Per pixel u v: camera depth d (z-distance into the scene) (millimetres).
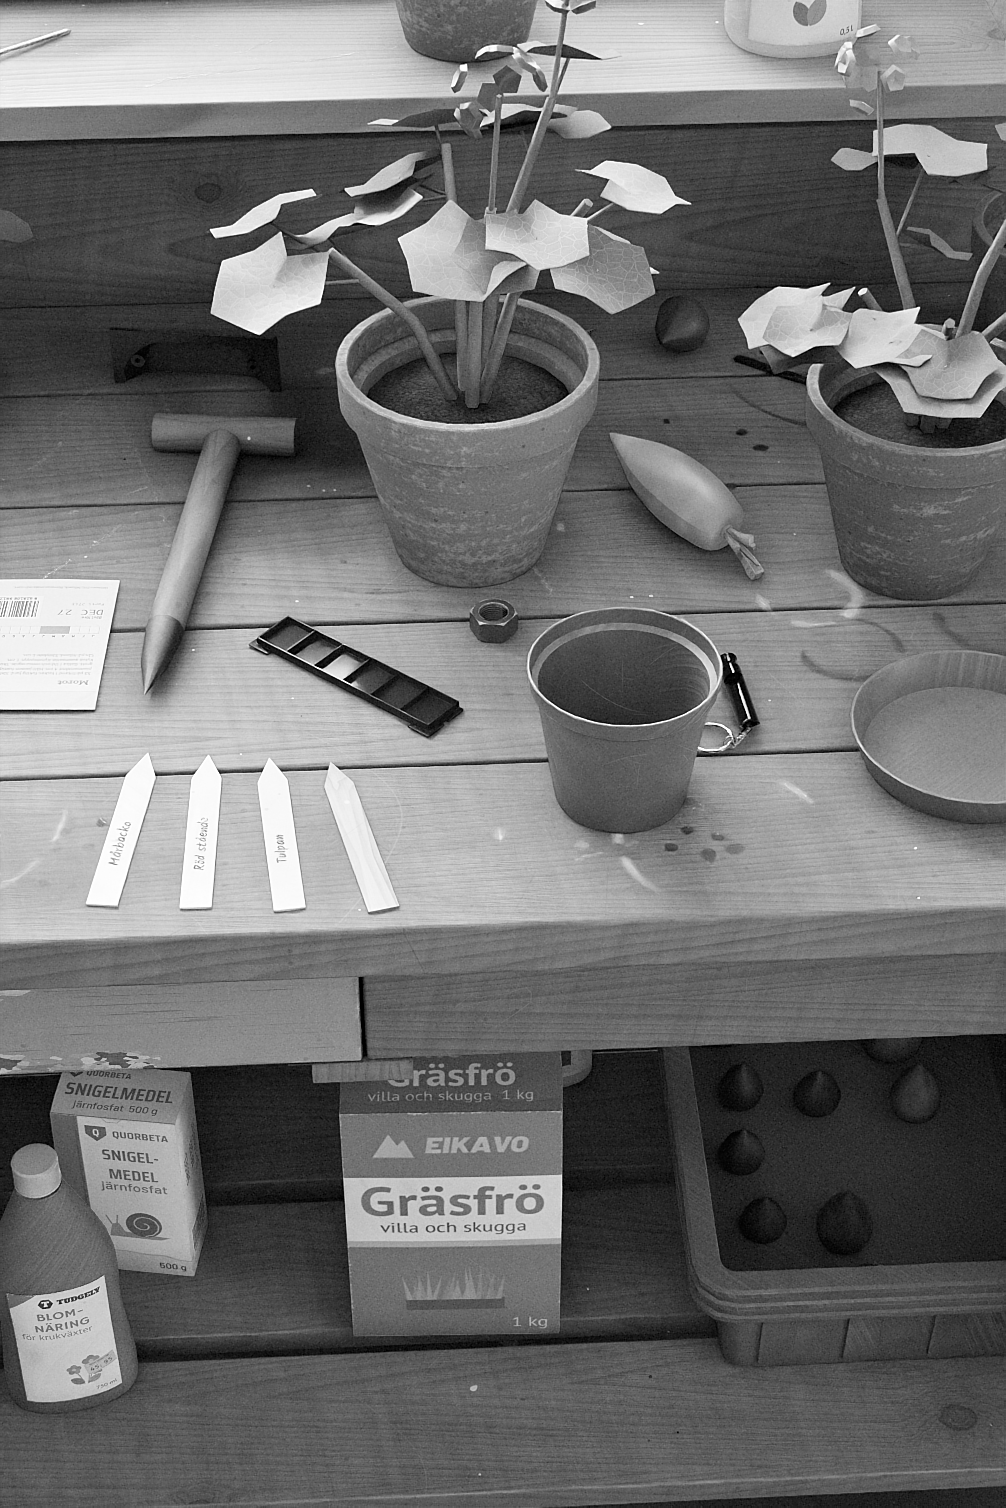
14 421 1618
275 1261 1850
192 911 1267
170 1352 1810
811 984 1353
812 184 1697
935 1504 1994
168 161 1662
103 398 1639
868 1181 1902
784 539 1515
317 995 1336
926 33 1553
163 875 1288
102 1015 1337
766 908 1268
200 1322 1808
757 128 1670
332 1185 1914
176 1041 1353
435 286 1305
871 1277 1688
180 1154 1757
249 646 1436
